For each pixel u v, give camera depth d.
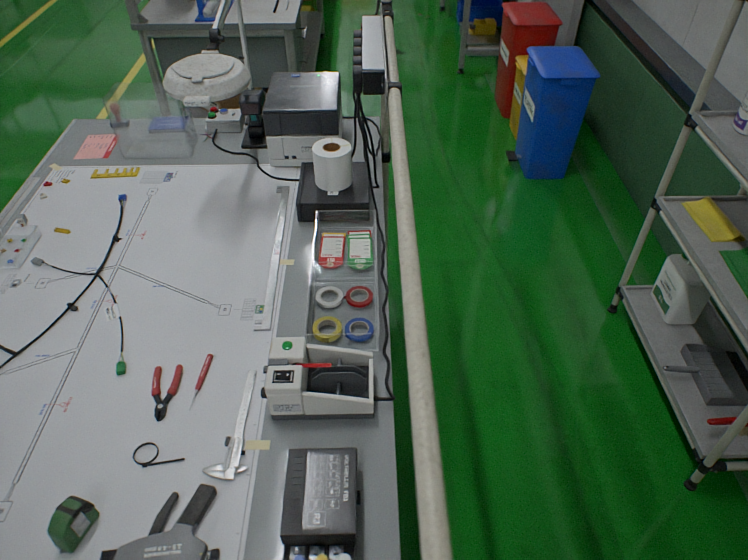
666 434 2.076
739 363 2.111
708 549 1.778
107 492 0.952
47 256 1.393
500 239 2.899
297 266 1.369
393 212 3.066
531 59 3.012
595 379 2.256
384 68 1.241
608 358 2.334
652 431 2.085
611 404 2.170
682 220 1.999
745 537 1.805
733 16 1.655
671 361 2.121
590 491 1.916
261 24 2.753
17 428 1.041
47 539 0.896
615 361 2.323
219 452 1.007
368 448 1.014
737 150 1.692
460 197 3.169
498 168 3.389
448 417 2.127
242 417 1.054
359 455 1.004
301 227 1.481
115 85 4.211
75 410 1.070
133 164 1.703
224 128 1.832
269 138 1.618
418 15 5.328
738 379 2.055
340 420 1.056
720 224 1.970
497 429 2.090
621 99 3.276
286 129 1.604
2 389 1.105
